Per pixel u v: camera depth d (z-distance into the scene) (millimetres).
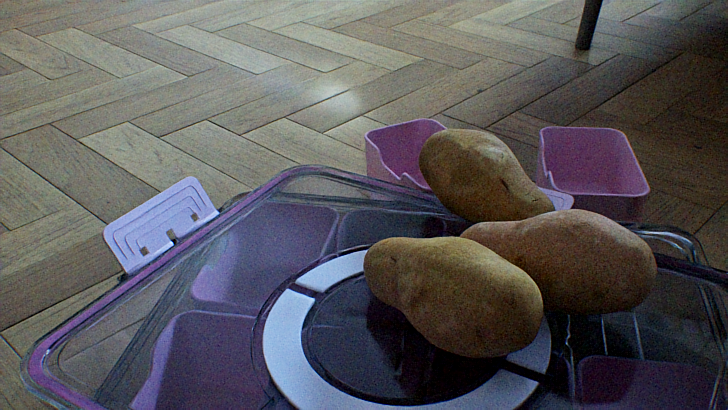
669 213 704
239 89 992
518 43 1133
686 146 824
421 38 1161
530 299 377
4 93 994
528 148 827
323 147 838
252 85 1003
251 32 1203
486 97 954
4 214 724
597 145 728
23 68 1076
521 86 984
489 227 449
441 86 989
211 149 839
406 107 931
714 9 1267
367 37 1171
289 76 1030
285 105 943
